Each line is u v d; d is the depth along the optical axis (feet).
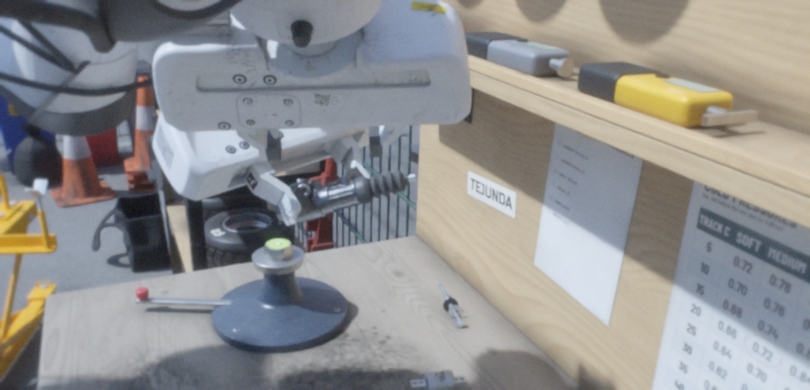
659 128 1.574
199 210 5.203
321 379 2.690
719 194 1.959
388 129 1.519
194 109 1.386
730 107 1.718
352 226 5.615
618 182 2.343
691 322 2.117
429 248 3.852
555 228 2.715
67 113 1.863
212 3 0.833
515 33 2.810
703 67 1.958
